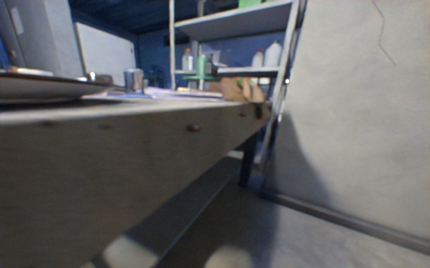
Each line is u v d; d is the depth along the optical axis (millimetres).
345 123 607
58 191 84
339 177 669
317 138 668
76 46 1467
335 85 589
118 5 5320
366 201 645
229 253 541
